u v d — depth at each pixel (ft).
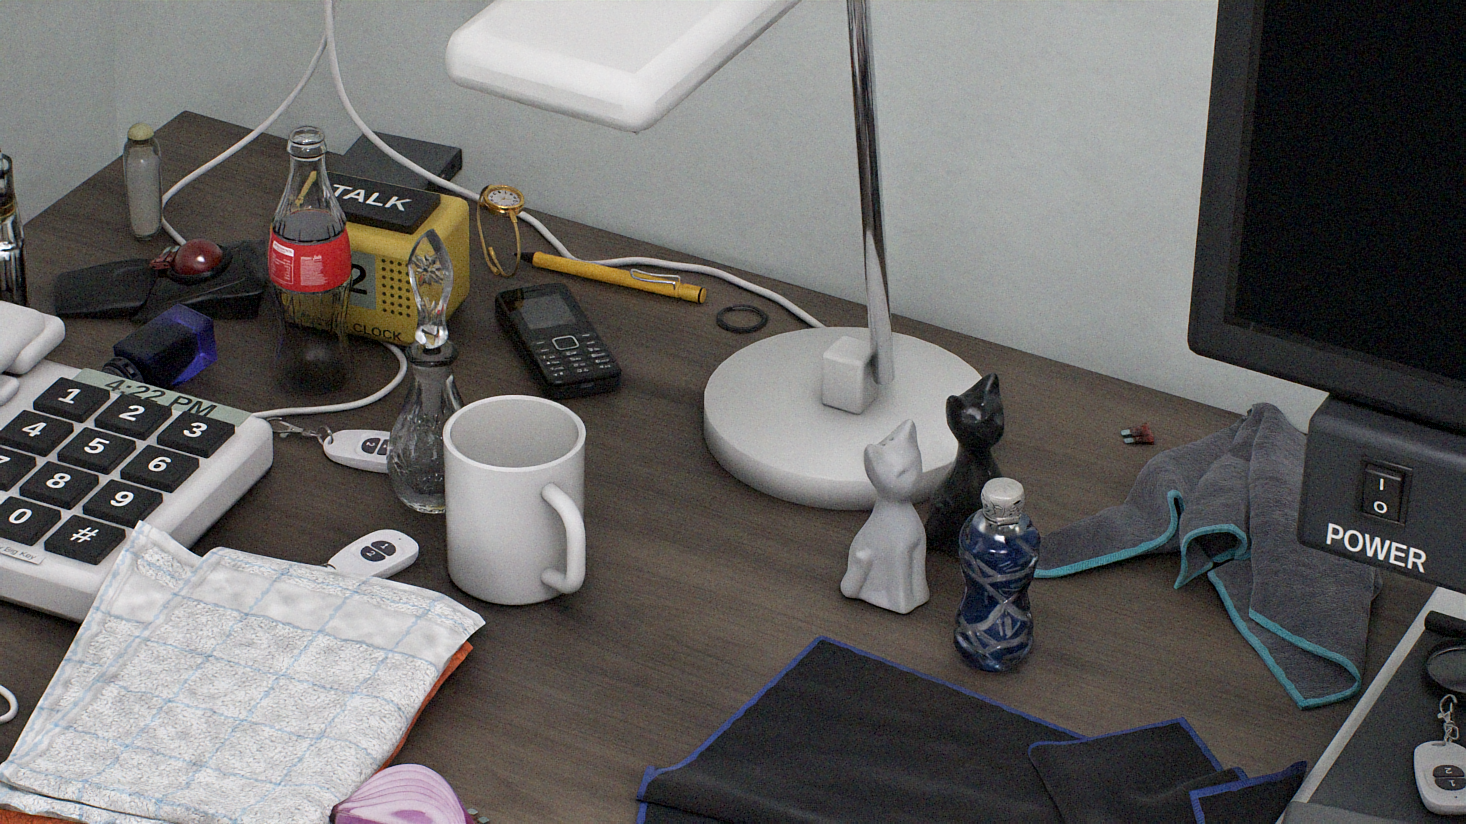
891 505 7.554
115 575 7.456
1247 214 5.997
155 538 7.543
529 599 7.622
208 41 9.290
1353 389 6.054
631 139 8.829
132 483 7.724
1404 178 5.837
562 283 8.571
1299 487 7.843
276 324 8.495
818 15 8.434
